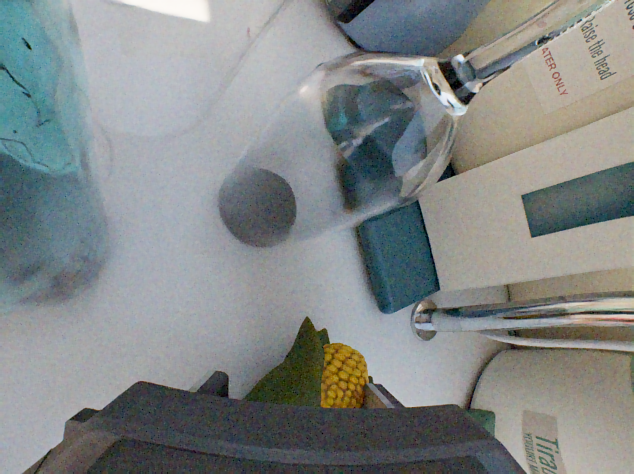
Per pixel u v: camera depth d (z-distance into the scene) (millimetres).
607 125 117
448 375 242
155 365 130
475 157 239
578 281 257
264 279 173
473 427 62
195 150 165
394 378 208
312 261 192
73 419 63
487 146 228
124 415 53
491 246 182
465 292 276
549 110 180
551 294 283
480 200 184
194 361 142
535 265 158
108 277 128
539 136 190
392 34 237
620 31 144
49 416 100
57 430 101
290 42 223
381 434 61
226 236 166
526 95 191
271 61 208
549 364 213
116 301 127
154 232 145
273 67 208
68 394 105
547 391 194
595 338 246
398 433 62
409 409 75
